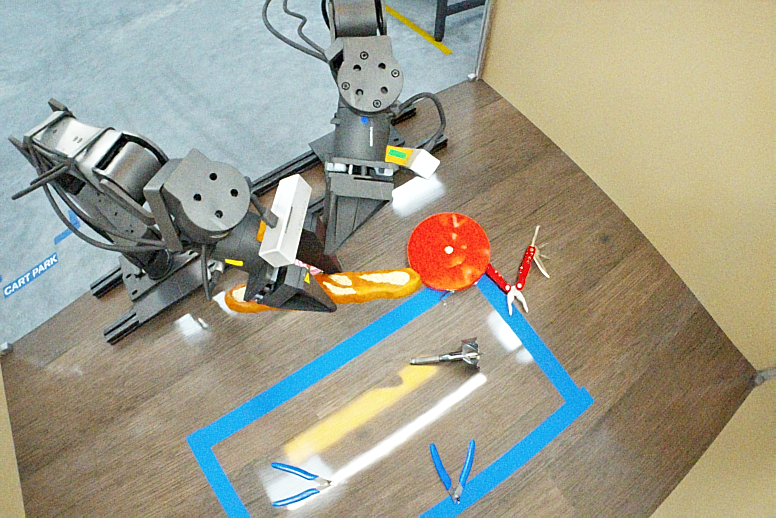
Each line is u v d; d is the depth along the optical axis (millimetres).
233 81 2198
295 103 2094
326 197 508
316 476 689
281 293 429
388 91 367
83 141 389
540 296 846
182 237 377
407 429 735
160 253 782
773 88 501
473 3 2198
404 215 931
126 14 2695
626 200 910
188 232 347
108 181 345
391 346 804
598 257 885
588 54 774
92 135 390
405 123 1054
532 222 924
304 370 783
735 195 635
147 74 2291
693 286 833
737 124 569
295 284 417
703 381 750
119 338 793
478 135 1037
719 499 540
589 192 963
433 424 738
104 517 637
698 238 762
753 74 512
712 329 802
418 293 851
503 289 839
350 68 358
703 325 807
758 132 546
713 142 626
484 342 805
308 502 674
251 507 666
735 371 756
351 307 839
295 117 2048
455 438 726
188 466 694
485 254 845
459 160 1000
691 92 614
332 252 473
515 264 878
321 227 472
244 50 2333
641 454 693
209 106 2111
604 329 811
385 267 876
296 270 424
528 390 762
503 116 1069
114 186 346
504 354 794
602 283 857
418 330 817
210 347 800
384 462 708
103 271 1675
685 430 707
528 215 932
